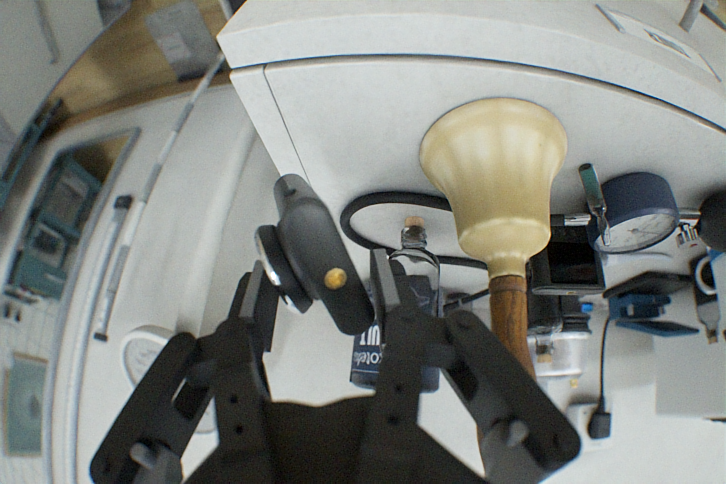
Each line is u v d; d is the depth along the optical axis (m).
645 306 0.307
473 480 0.054
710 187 0.121
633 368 0.411
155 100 0.870
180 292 0.570
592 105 0.105
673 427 0.340
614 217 0.139
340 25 0.095
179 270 0.591
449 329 0.092
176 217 0.649
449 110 0.127
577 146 0.131
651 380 0.393
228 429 0.061
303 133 0.152
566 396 0.418
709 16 0.249
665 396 0.286
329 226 0.099
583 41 0.081
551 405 0.066
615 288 0.322
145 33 0.691
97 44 0.681
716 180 0.113
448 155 0.136
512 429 0.062
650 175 0.127
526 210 0.113
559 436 0.057
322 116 0.140
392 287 0.111
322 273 0.105
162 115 0.835
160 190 0.693
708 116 0.081
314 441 0.065
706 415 0.190
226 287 0.564
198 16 0.666
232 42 0.102
